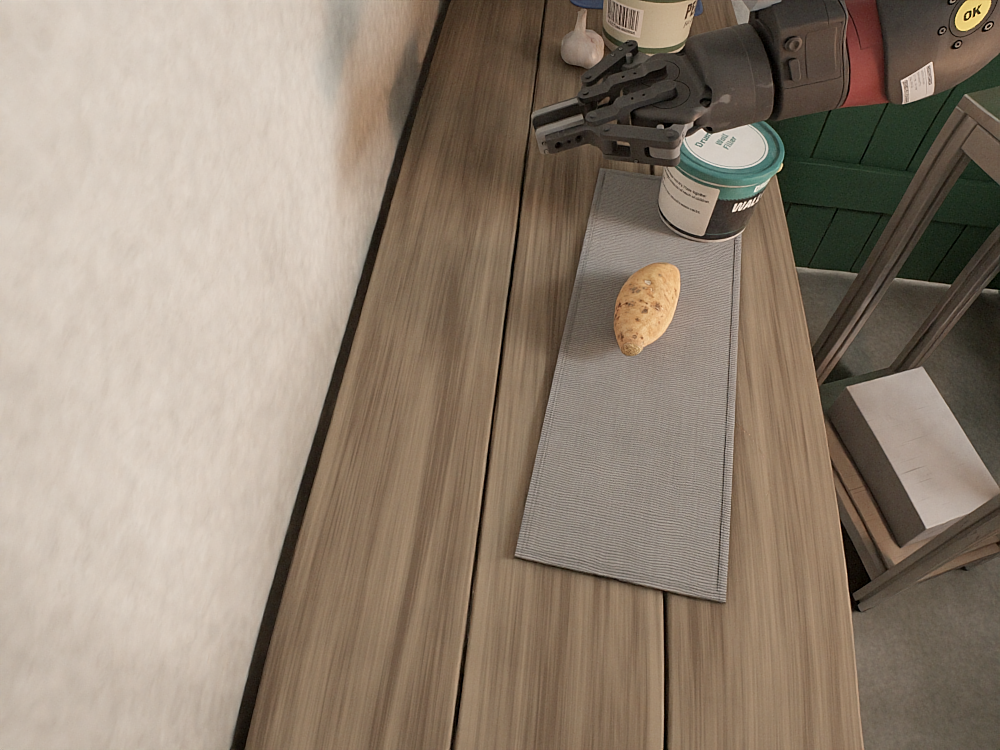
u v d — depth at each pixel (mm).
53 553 258
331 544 519
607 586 498
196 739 392
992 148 763
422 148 780
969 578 1298
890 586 1145
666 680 469
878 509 1236
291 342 508
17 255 226
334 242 590
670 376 593
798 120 1374
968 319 1671
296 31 457
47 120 232
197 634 392
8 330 225
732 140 631
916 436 1206
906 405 1243
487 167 759
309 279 535
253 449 456
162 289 329
